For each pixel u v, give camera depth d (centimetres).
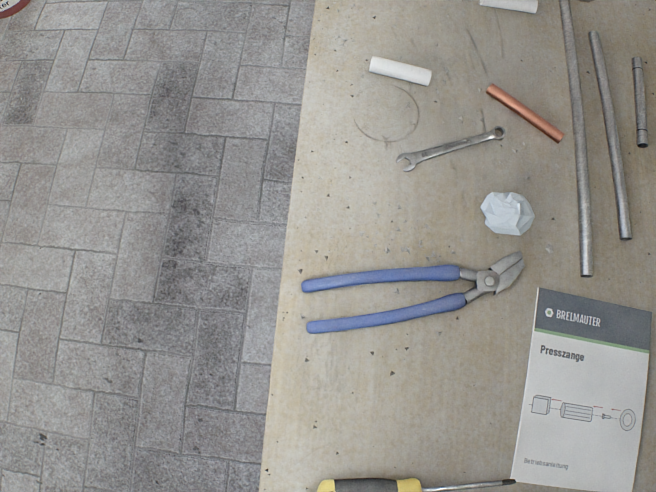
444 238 59.3
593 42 66.1
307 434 53.4
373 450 53.1
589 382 55.0
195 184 145.7
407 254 58.7
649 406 54.7
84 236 140.9
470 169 61.6
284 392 54.4
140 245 140.7
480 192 60.9
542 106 64.3
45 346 132.6
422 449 53.2
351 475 52.4
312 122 62.6
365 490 49.3
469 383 55.1
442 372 55.4
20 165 146.1
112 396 130.0
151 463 126.0
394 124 62.8
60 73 154.7
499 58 66.0
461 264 58.5
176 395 130.7
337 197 60.2
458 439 53.5
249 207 144.3
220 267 139.7
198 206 144.0
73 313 135.2
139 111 151.4
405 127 62.8
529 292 57.9
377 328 56.4
